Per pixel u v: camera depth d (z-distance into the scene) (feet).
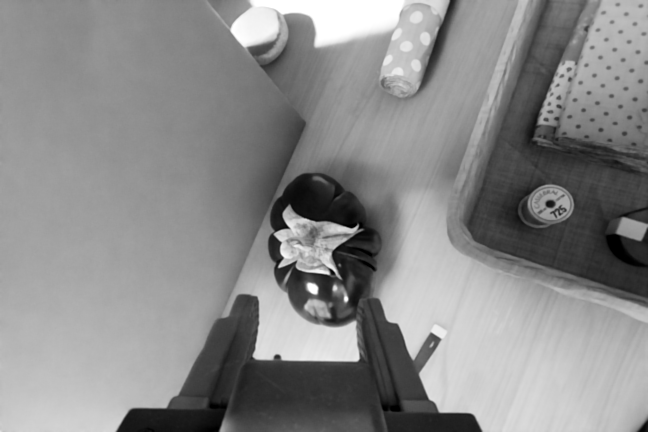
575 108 0.839
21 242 0.539
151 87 0.632
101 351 0.778
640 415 0.830
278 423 0.198
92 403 0.818
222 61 0.760
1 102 0.450
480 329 0.963
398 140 1.110
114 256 0.707
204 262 1.000
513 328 0.938
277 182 1.203
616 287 0.858
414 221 1.060
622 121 0.804
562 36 0.975
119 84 0.578
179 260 0.897
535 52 0.992
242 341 0.429
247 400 0.213
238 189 1.009
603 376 0.863
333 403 0.214
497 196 0.972
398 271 1.054
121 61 0.566
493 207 0.971
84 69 0.522
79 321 0.693
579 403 0.870
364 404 0.214
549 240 0.917
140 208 0.718
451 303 0.995
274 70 1.297
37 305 0.602
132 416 0.277
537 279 0.603
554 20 0.988
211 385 0.351
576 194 0.912
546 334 0.912
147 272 0.810
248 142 0.962
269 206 1.225
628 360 0.851
